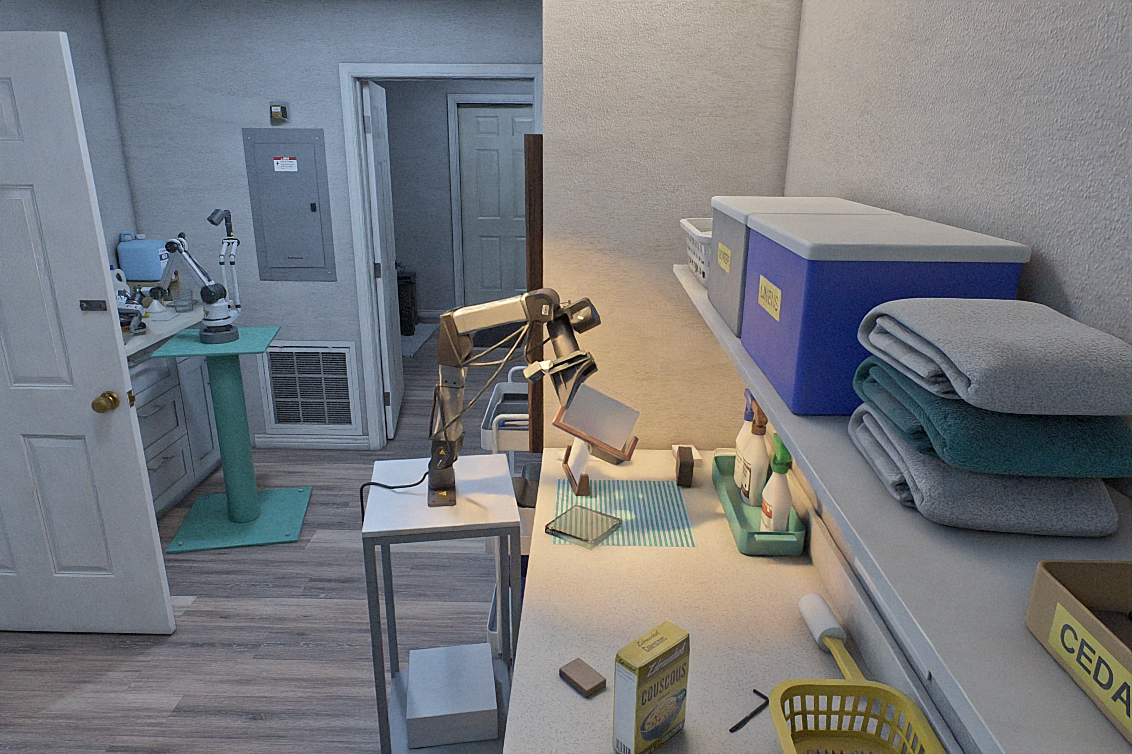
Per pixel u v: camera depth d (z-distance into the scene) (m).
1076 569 0.500
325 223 4.032
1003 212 0.917
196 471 3.822
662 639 1.077
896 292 0.844
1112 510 0.619
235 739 2.311
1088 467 0.595
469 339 1.821
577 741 1.116
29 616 2.763
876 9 1.330
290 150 3.913
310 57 3.777
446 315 1.732
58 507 2.619
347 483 4.006
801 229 0.954
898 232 0.932
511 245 7.478
